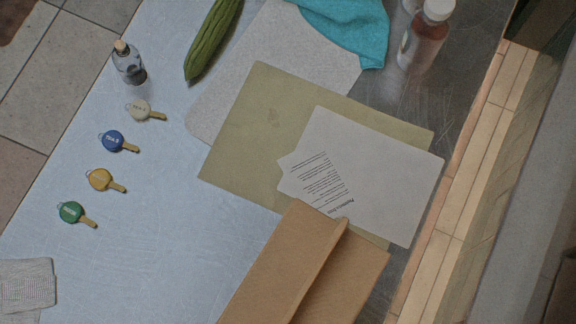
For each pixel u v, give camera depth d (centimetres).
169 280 94.1
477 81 103.9
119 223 96.3
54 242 95.3
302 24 105.6
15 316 92.1
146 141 99.9
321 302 68.9
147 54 104.0
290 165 98.6
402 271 95.1
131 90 102.2
